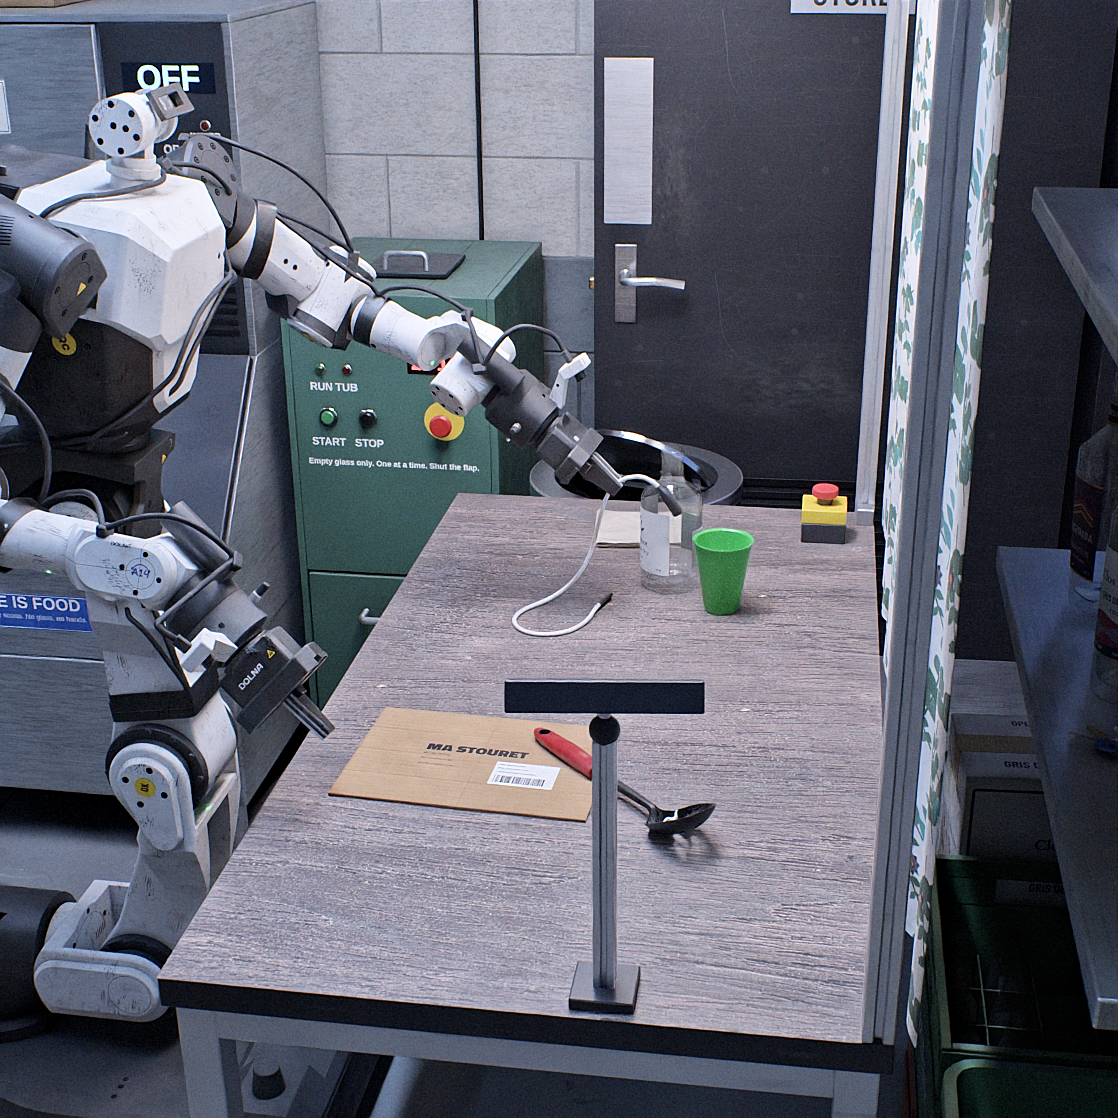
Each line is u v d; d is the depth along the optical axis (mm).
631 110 2999
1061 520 3268
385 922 1604
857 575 2397
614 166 3042
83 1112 2225
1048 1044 2072
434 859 1707
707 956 1553
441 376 2204
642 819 1779
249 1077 2230
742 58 2944
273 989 1508
